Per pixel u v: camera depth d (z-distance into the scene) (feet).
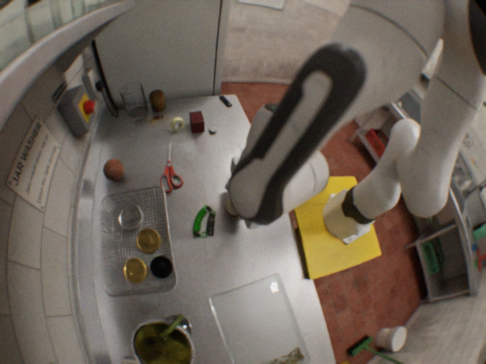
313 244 1.632
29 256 0.570
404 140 0.878
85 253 1.224
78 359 0.554
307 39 6.701
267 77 8.568
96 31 0.830
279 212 0.749
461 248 3.076
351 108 0.415
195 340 1.152
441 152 0.540
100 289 1.198
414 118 4.407
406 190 0.795
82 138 1.510
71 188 1.258
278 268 1.563
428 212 0.658
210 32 1.827
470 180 2.725
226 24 1.772
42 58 0.200
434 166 0.593
